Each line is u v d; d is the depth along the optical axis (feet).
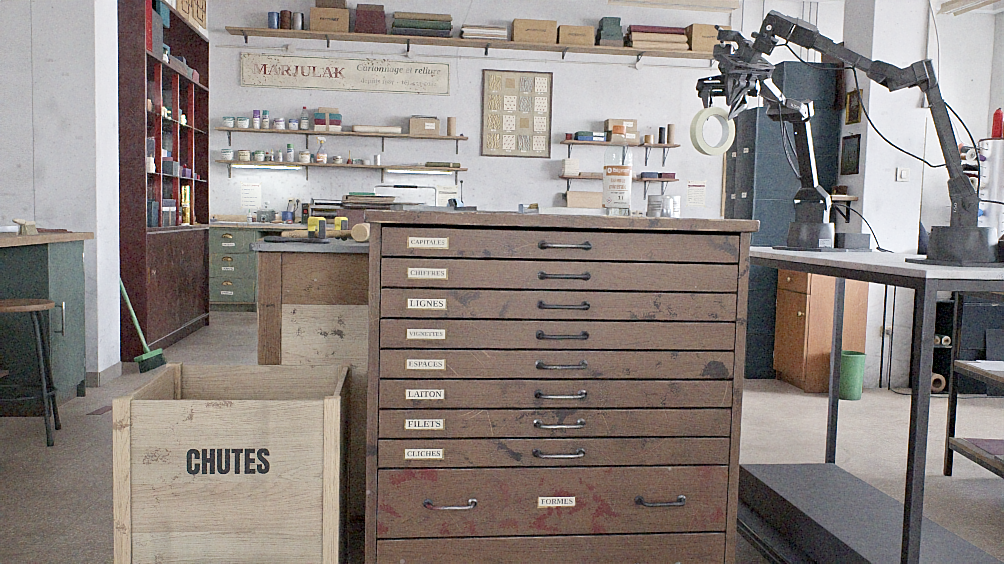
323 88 28.353
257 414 6.119
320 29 27.490
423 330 6.112
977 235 5.790
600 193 29.444
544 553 6.360
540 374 6.247
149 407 6.021
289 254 7.769
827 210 8.083
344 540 7.348
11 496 9.447
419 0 28.571
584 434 6.325
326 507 6.215
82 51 14.692
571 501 6.352
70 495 9.530
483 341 6.174
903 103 16.627
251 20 27.955
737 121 18.821
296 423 6.158
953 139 5.910
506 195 29.460
